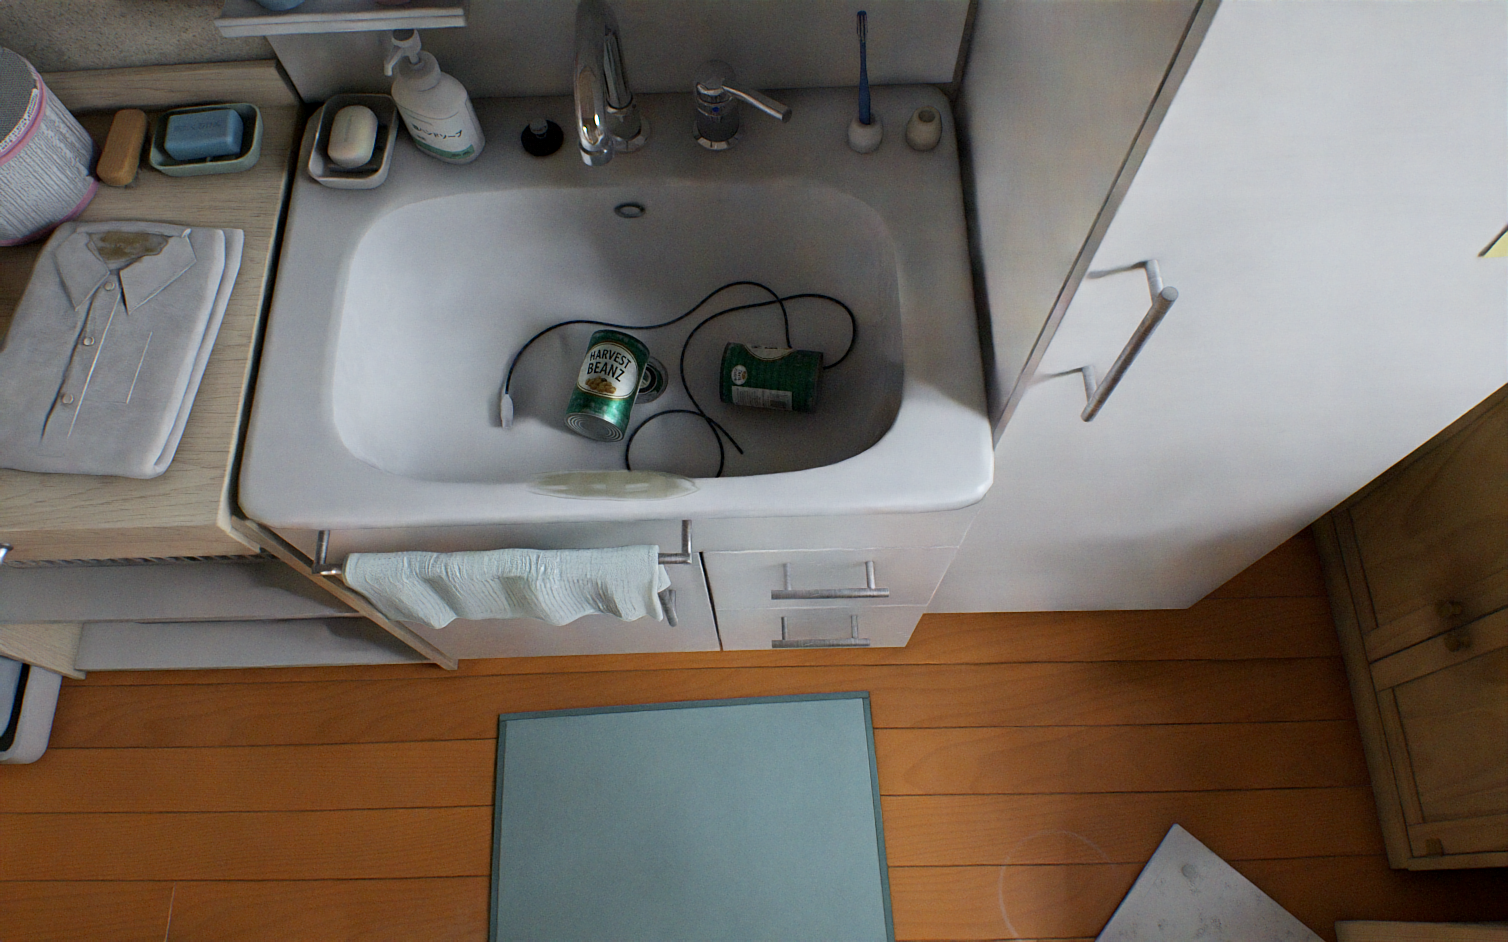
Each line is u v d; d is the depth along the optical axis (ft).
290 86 3.827
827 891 5.186
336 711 5.621
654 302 4.110
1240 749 5.425
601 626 4.861
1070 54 2.545
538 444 3.890
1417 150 2.083
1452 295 2.606
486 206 3.791
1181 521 4.191
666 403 3.948
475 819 5.385
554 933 5.145
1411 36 1.796
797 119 3.806
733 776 5.409
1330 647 5.619
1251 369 2.967
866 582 4.252
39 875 5.325
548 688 5.635
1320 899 5.133
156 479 3.306
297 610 4.649
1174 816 5.306
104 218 3.712
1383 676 5.186
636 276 4.107
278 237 3.703
